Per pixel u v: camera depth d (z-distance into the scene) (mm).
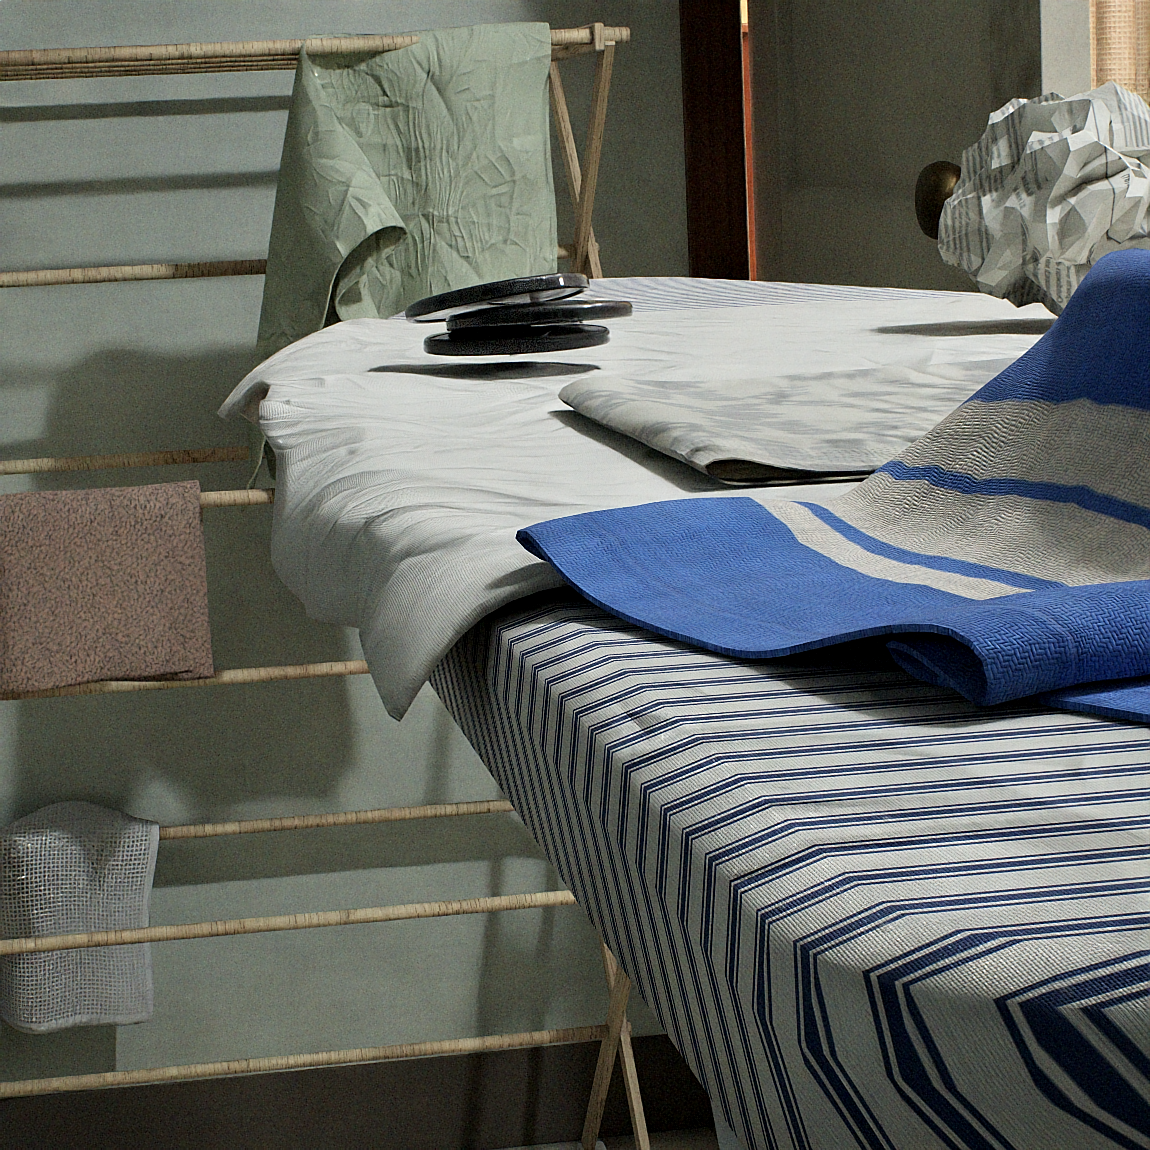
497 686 405
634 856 305
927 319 998
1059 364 438
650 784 307
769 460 542
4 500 2126
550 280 818
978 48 1968
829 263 2356
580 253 2342
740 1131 267
